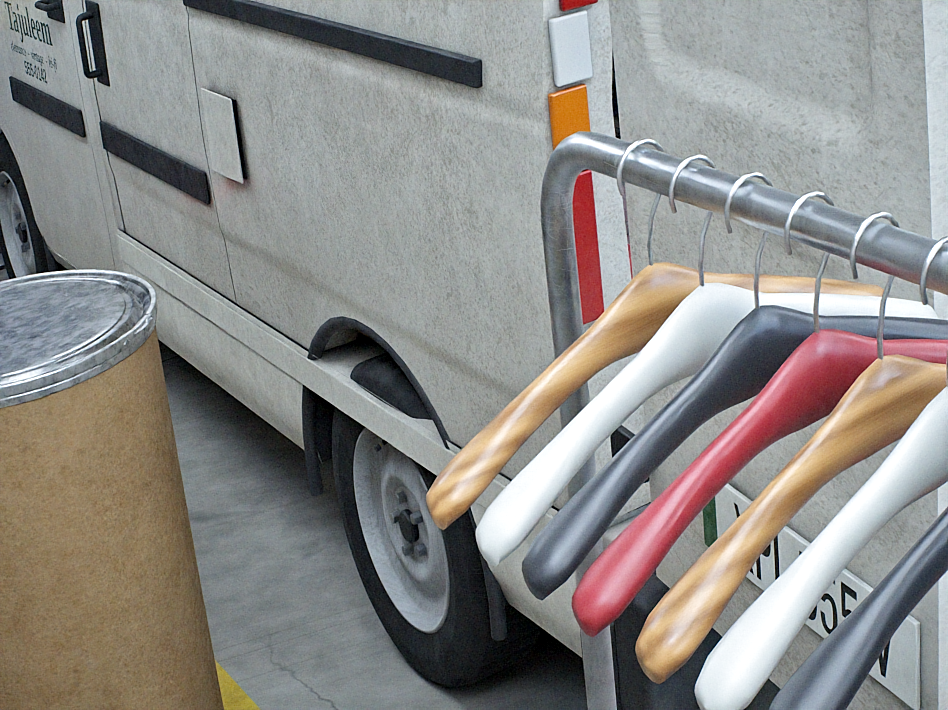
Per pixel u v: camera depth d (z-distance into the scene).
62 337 3.148
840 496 2.191
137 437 3.160
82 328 3.175
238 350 4.206
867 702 2.221
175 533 3.289
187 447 5.051
